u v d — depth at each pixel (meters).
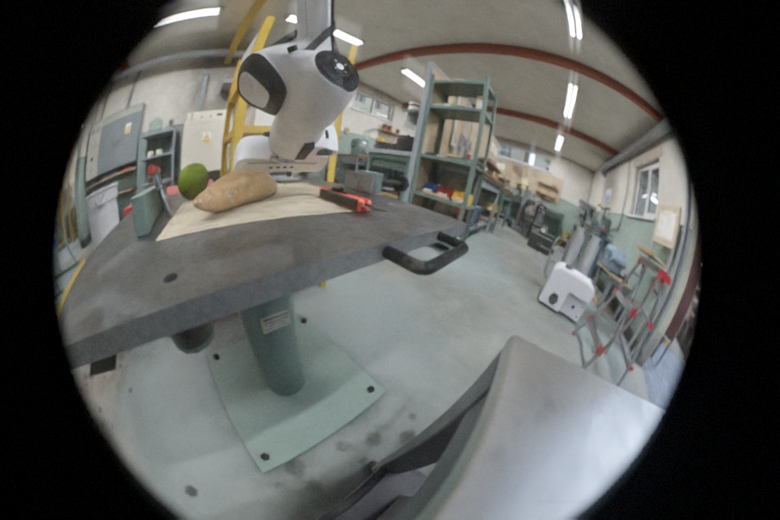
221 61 1.278
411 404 0.578
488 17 0.619
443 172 2.097
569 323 1.072
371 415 0.527
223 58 1.262
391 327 0.921
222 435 0.317
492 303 1.221
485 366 0.747
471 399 0.108
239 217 0.206
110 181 0.752
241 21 0.635
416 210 0.385
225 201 0.200
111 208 0.621
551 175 4.172
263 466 0.282
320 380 0.603
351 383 0.617
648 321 0.294
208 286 0.094
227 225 0.180
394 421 0.515
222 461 0.240
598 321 1.107
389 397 0.597
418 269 0.179
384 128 4.254
